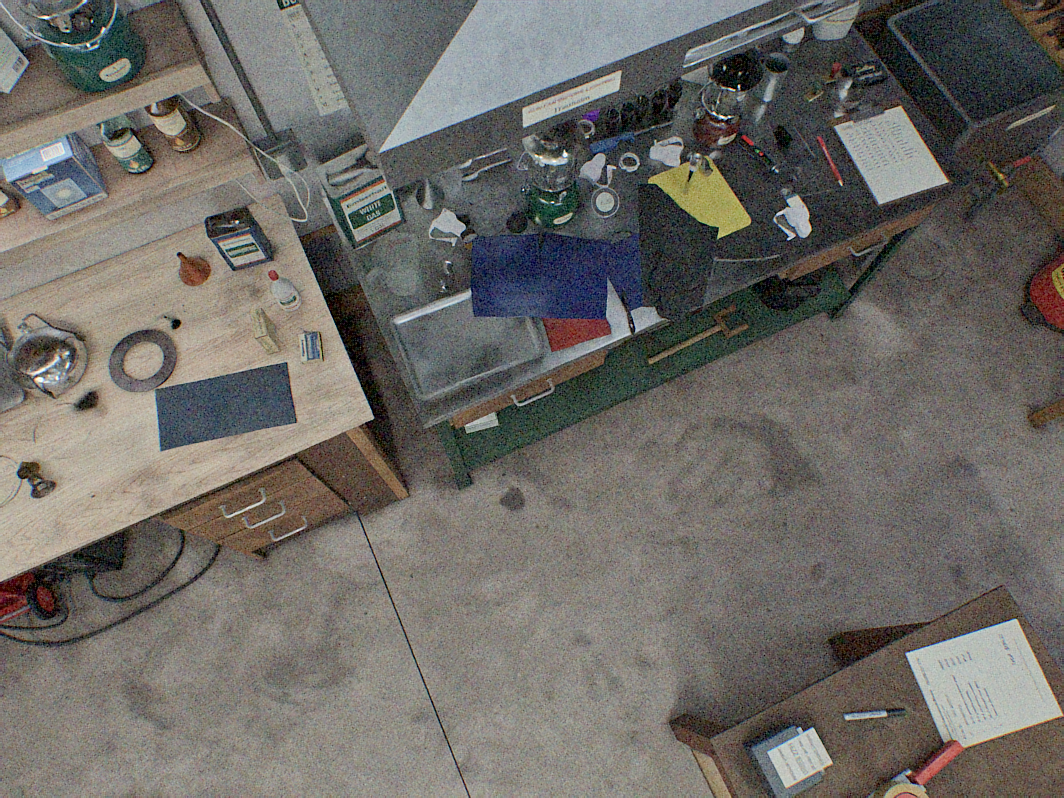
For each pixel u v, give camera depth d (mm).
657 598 2655
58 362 1835
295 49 1686
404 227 2128
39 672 2606
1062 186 3020
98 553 2571
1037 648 1752
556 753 2496
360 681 2580
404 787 2470
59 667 2611
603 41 1073
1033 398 2875
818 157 2183
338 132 1967
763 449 2826
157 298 1965
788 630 2612
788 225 2110
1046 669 1736
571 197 2040
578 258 2041
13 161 1498
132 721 2550
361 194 1918
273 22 1606
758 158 2162
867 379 2911
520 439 2646
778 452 2822
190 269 1939
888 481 2779
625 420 2873
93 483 1805
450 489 2795
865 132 2201
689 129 2222
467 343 2003
